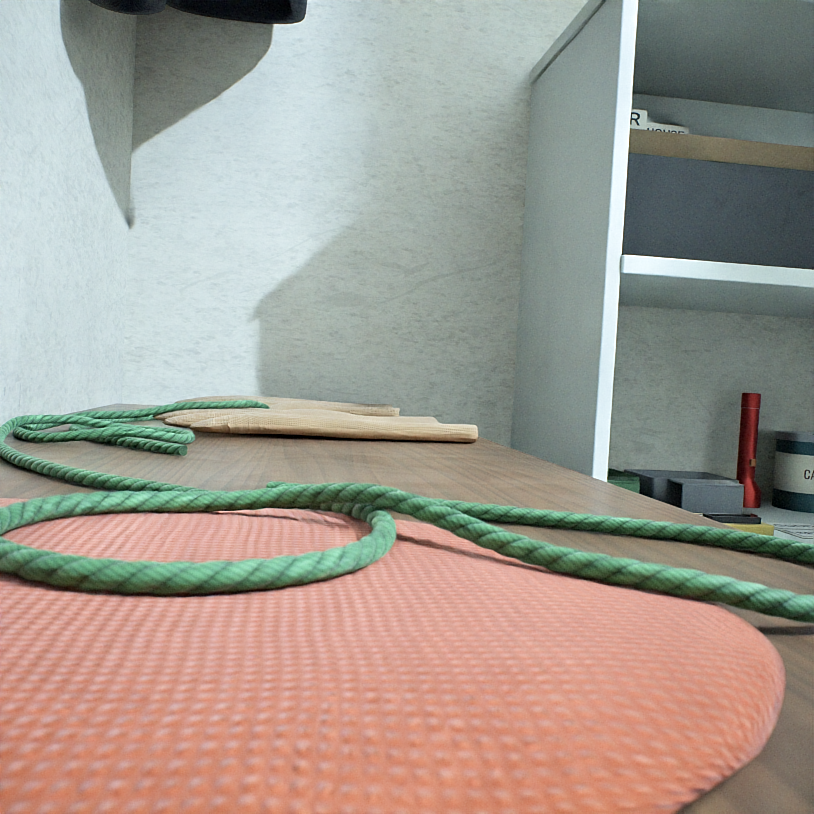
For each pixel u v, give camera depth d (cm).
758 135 109.3
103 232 86.4
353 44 102.4
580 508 33.6
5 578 15.4
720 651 13.9
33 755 8.8
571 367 86.1
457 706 10.5
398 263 104.7
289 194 102.1
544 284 96.6
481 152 105.5
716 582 17.3
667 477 109.9
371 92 103.0
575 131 88.4
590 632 14.1
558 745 9.8
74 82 72.6
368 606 14.9
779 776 11.0
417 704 10.5
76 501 21.1
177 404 62.0
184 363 101.3
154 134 99.3
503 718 10.3
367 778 8.7
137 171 99.3
